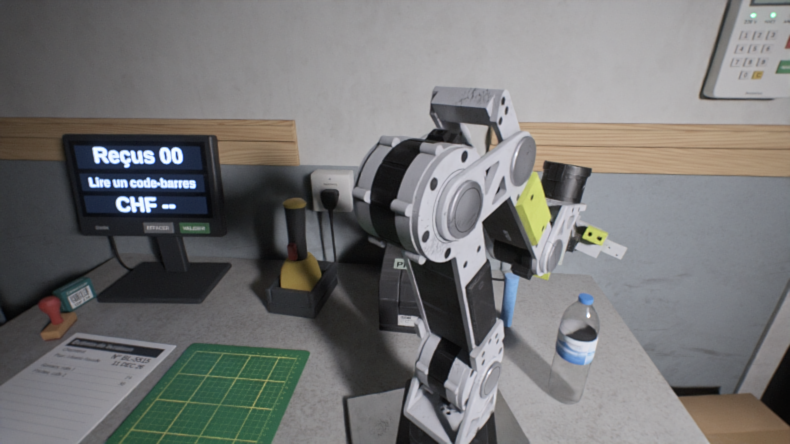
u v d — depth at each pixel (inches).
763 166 28.68
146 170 29.02
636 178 30.52
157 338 26.76
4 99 33.36
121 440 19.46
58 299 26.81
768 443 29.92
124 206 29.73
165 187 29.30
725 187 30.09
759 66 25.50
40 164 35.67
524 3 26.41
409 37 28.03
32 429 20.11
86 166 29.00
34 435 19.78
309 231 35.64
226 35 29.29
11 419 20.68
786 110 27.45
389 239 10.52
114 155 28.76
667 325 35.82
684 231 31.90
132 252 38.79
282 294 27.95
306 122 31.43
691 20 25.81
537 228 14.94
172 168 28.93
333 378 23.31
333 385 22.81
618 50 26.99
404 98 29.84
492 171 10.90
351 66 29.27
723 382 37.85
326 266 31.21
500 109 10.56
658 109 28.29
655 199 31.05
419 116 30.29
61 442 19.41
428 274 12.86
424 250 9.65
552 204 17.96
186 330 27.54
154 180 29.18
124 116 32.86
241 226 36.18
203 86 31.09
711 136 27.88
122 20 29.62
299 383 22.97
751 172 28.95
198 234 30.26
